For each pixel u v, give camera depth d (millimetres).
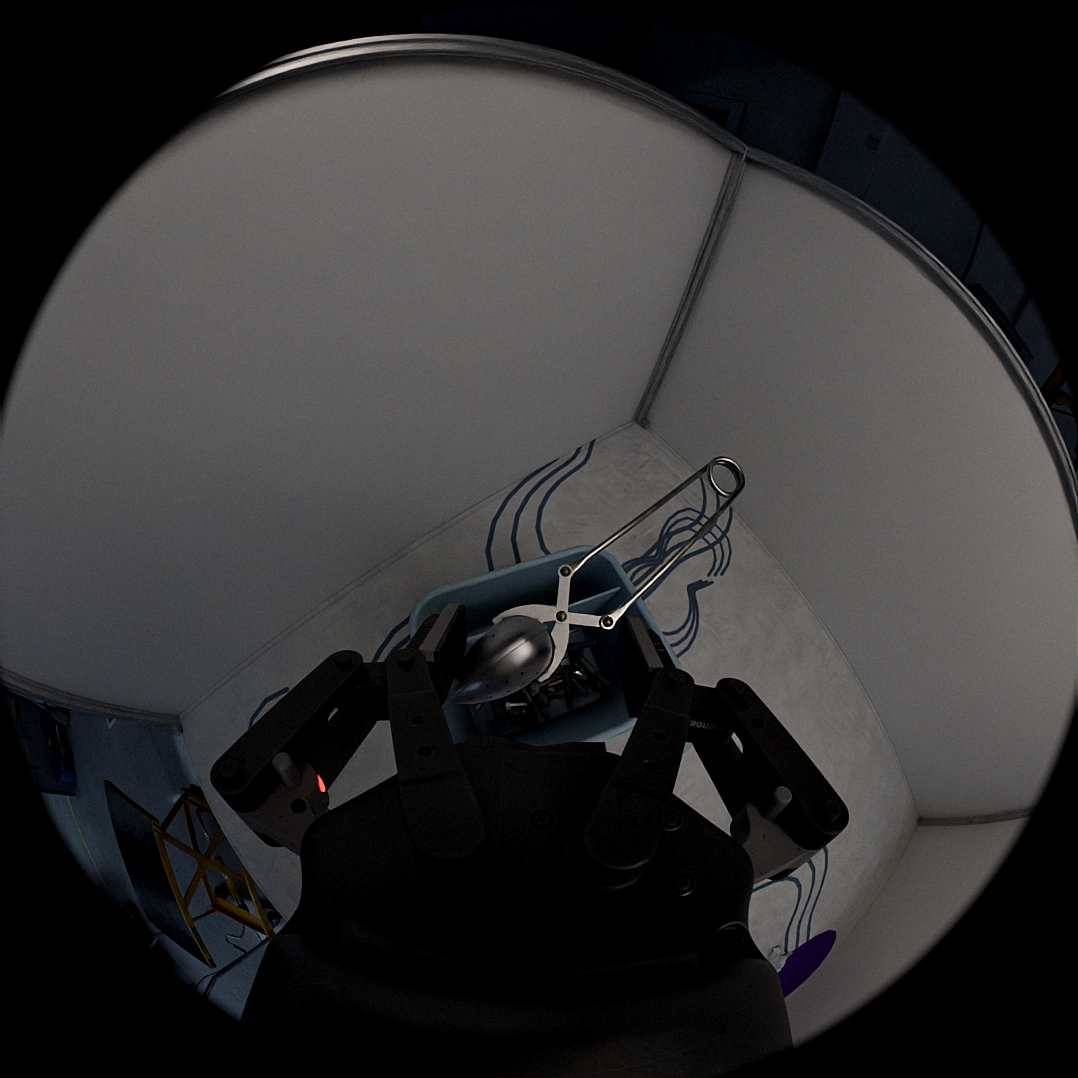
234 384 178
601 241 285
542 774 58
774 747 59
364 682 83
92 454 84
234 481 242
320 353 221
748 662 535
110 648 168
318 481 331
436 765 51
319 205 111
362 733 82
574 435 650
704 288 426
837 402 358
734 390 517
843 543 468
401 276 211
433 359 313
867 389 299
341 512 396
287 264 136
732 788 65
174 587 241
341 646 484
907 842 282
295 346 198
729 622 566
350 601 518
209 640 340
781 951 211
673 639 544
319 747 62
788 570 620
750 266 332
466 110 88
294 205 98
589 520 628
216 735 366
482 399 414
